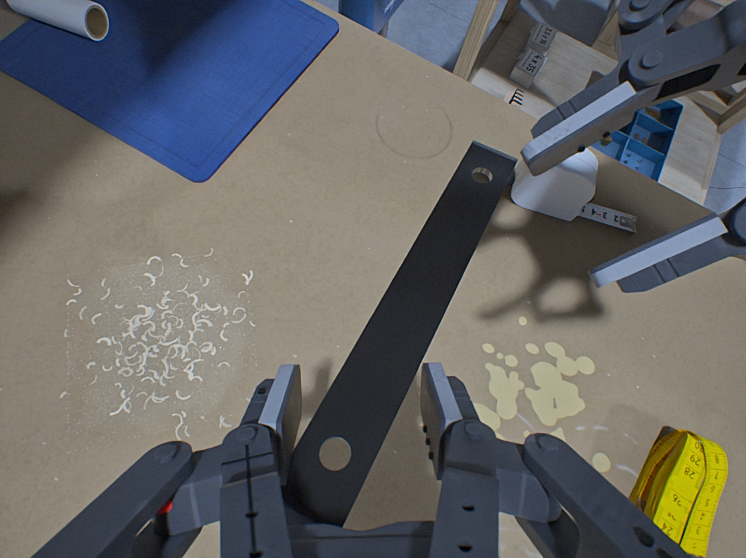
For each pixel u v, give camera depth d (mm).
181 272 297
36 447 251
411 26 1639
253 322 292
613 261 131
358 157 348
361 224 328
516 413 295
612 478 288
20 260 285
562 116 141
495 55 1402
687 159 1359
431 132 366
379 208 335
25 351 267
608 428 300
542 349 313
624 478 289
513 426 291
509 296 324
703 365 326
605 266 132
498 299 322
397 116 367
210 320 288
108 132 324
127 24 357
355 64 380
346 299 306
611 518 86
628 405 307
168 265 297
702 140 1396
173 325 284
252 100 348
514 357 307
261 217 319
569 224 353
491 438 109
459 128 372
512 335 313
